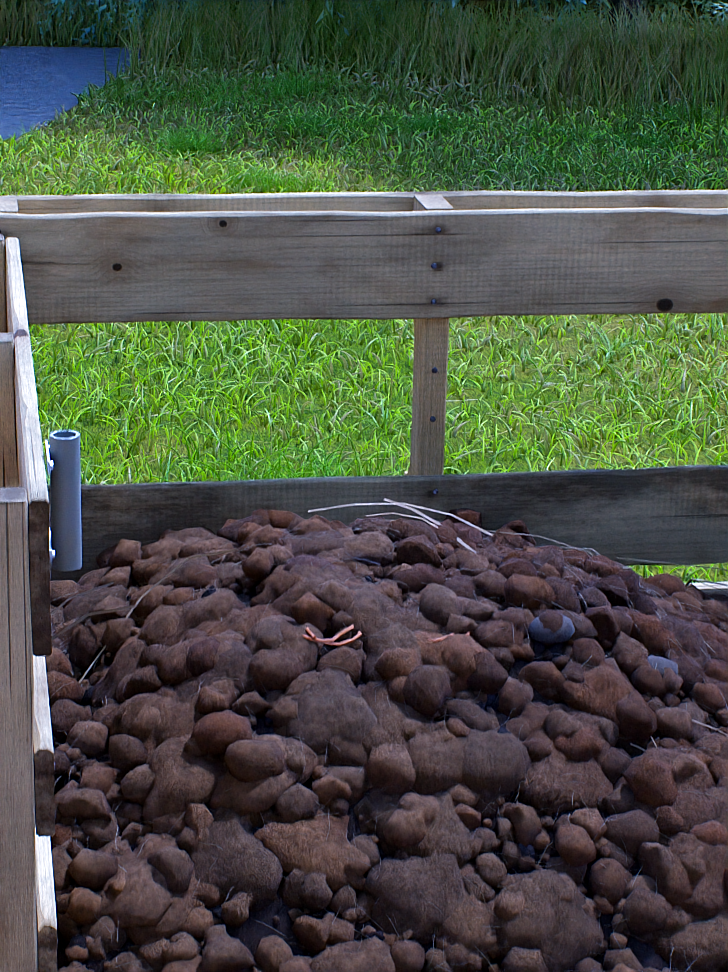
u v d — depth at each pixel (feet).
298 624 7.529
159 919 6.794
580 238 9.395
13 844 6.158
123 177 30.778
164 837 7.033
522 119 35.867
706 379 21.371
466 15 43.969
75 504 6.287
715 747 7.528
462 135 34.579
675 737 7.519
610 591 8.166
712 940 6.963
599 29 39.753
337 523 8.633
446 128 34.978
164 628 7.738
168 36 41.898
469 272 9.358
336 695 7.256
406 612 7.638
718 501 9.890
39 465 6.153
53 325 23.117
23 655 5.985
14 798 6.114
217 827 7.002
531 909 6.912
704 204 9.801
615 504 9.810
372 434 19.638
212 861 6.933
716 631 8.332
